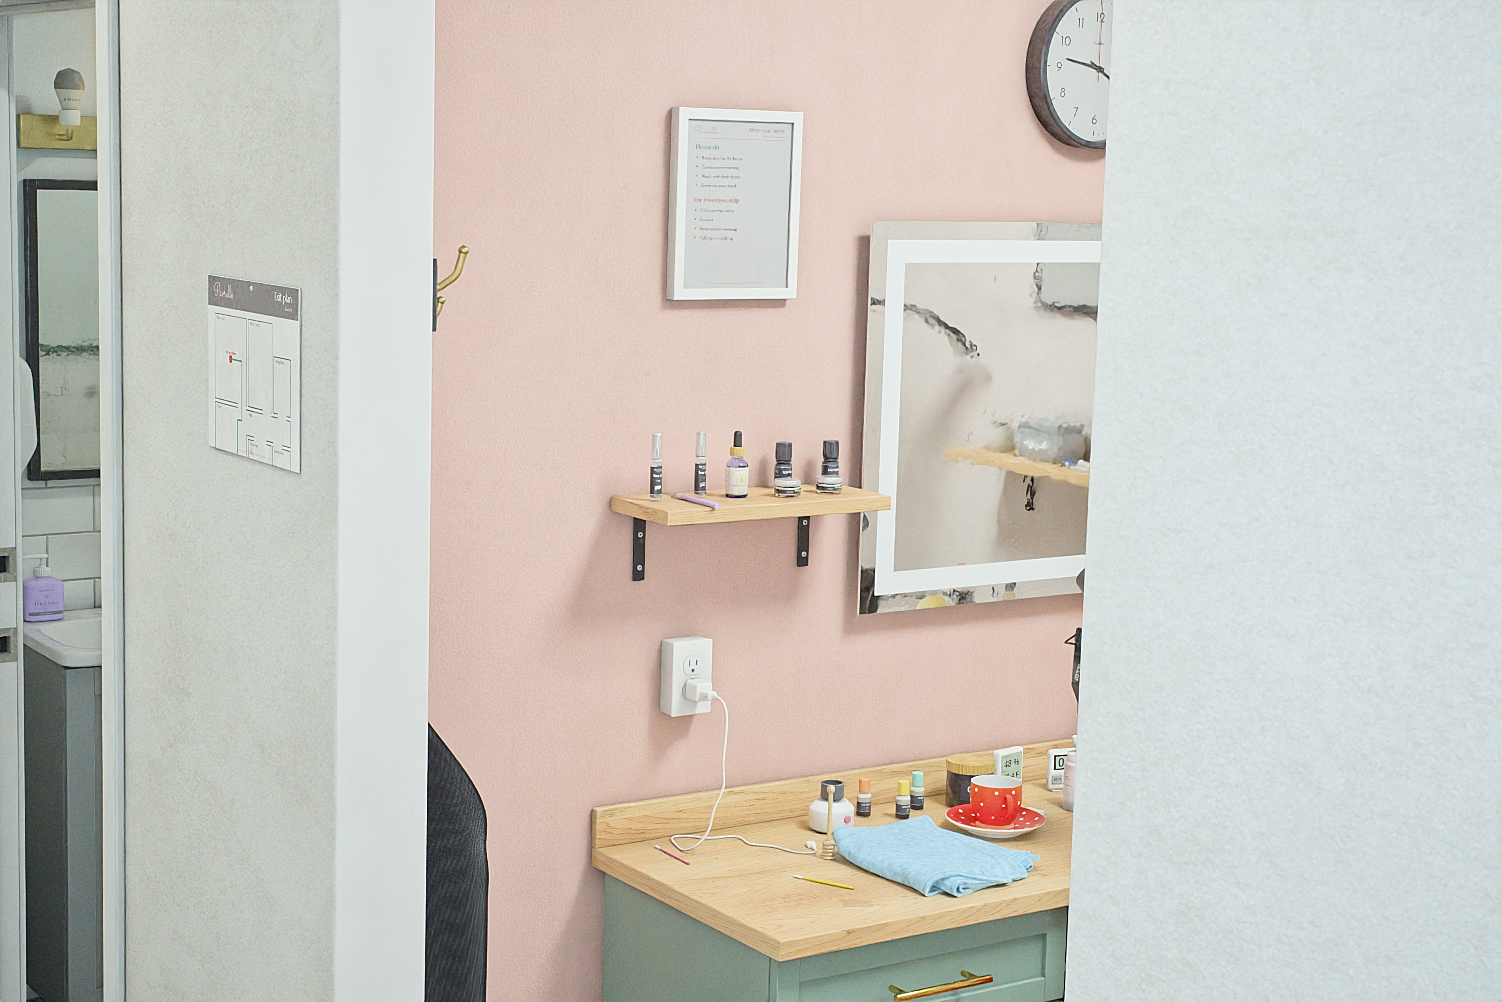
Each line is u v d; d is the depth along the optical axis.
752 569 3.730
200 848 3.170
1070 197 3.990
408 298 2.773
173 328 3.151
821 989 3.309
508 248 3.421
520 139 3.409
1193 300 1.601
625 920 3.576
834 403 3.776
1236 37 1.556
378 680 2.816
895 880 3.490
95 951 4.793
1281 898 1.564
